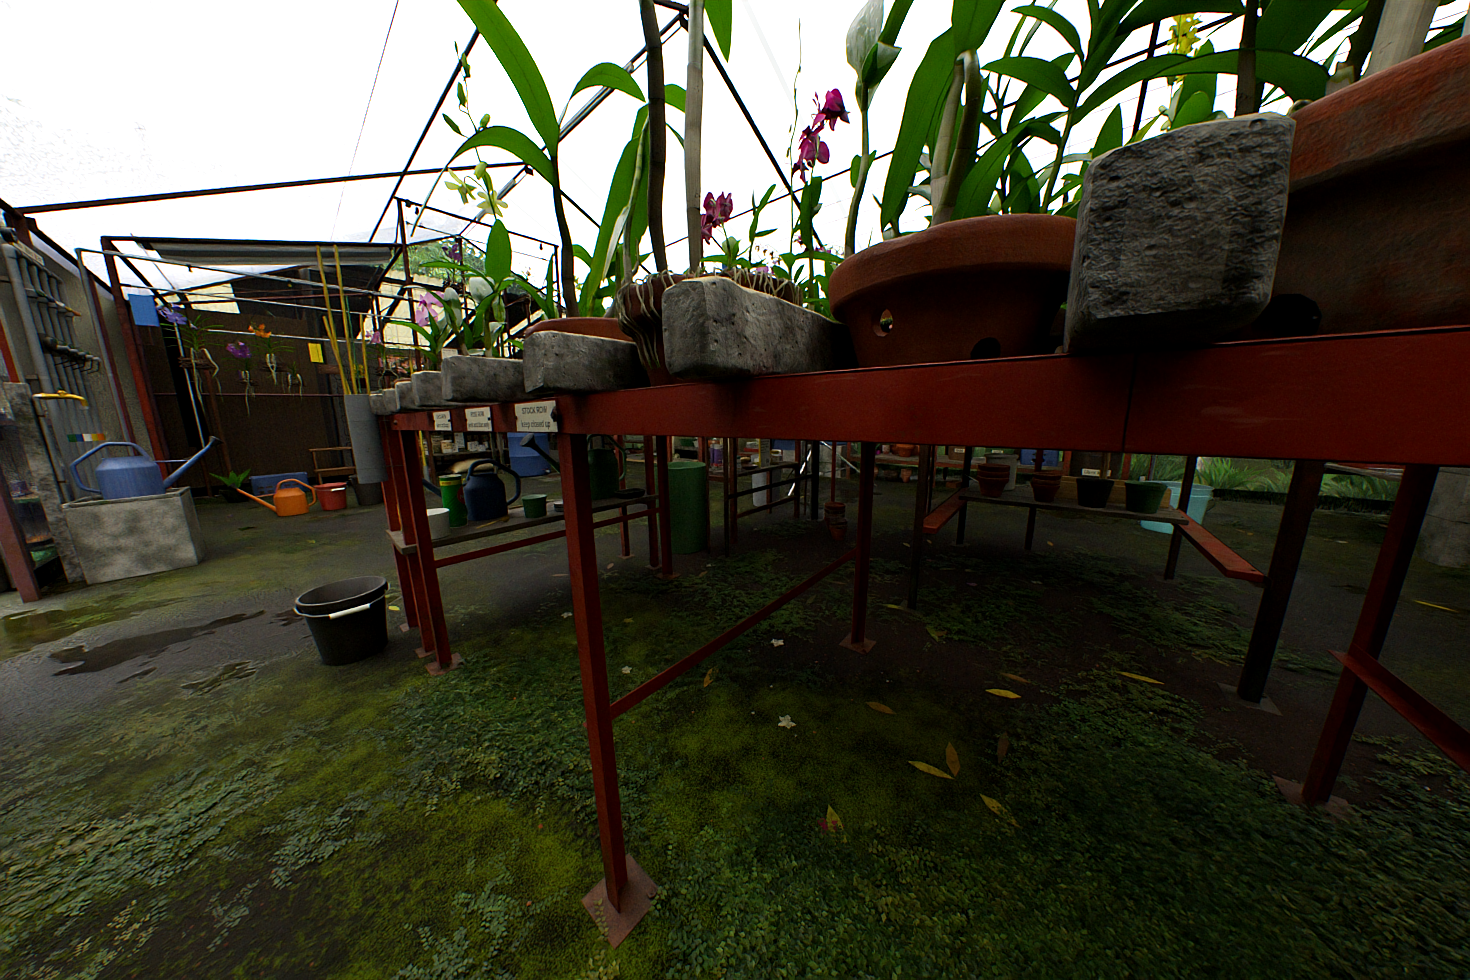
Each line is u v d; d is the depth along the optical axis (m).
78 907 0.542
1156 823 0.642
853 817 0.691
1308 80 0.246
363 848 0.638
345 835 0.659
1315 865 0.568
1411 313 0.126
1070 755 0.784
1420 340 0.103
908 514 2.825
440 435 5.441
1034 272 0.220
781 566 1.902
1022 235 0.210
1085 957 0.484
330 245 3.143
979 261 0.219
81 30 1.355
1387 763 0.739
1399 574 0.589
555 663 1.162
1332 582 1.552
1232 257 0.099
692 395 0.294
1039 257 0.214
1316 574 1.634
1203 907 0.528
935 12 2.201
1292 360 0.118
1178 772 0.742
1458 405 0.100
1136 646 1.160
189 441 3.655
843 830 0.664
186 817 0.678
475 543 2.316
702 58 0.322
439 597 1.132
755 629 1.338
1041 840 0.625
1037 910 0.534
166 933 0.519
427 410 0.766
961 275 0.227
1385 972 0.447
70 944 0.503
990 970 0.476
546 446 5.100
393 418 1.027
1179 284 0.106
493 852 0.637
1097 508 1.504
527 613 1.465
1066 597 1.500
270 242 2.874
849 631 1.315
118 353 3.181
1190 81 0.553
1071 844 0.614
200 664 1.142
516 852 0.637
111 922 0.529
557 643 1.268
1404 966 0.460
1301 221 0.141
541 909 0.558
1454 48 0.103
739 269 0.300
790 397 0.241
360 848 0.638
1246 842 0.608
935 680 1.054
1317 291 0.142
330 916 0.544
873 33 0.487
